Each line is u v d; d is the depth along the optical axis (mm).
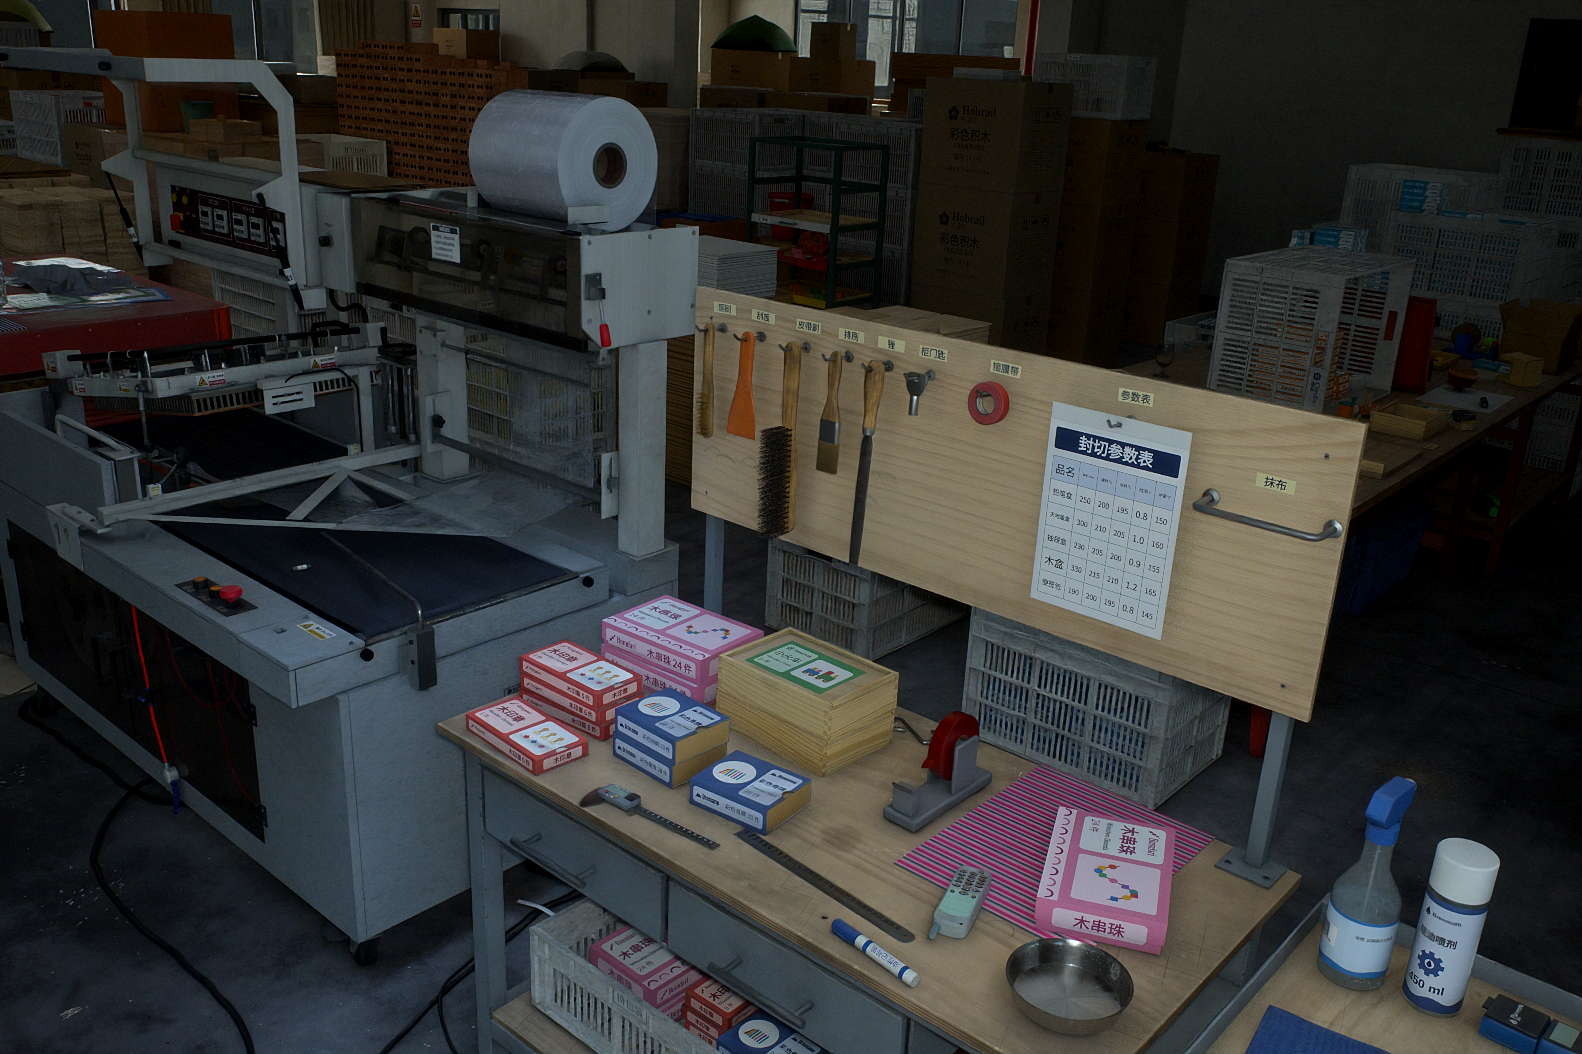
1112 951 1702
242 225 3303
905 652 4312
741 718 2181
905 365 2082
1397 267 4650
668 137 8973
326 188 3164
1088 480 1874
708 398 2330
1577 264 6561
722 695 2203
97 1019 2559
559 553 2937
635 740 2063
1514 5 8698
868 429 2097
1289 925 3022
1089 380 1876
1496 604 4940
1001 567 2049
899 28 18374
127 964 2714
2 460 3356
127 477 3165
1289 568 1744
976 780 2048
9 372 3663
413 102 6708
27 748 3493
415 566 2817
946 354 2026
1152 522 1822
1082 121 7896
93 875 2990
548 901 2973
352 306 3537
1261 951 2928
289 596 2738
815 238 7508
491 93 6293
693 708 2094
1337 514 1686
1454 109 9076
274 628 2496
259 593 2646
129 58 2807
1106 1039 1548
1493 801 3582
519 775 2057
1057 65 7959
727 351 2330
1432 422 4207
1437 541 5144
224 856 3084
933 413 2068
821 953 1687
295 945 2798
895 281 7996
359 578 2741
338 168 6705
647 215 8277
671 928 1930
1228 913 1790
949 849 1903
